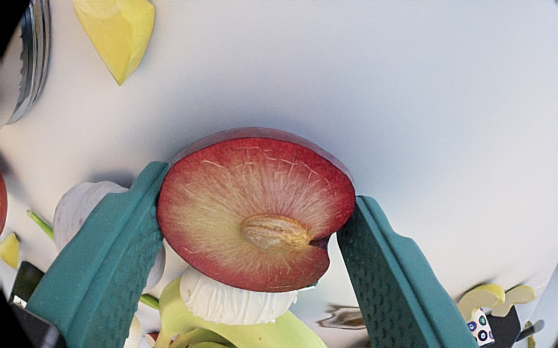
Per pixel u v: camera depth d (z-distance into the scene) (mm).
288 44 69
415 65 72
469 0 55
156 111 82
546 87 71
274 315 106
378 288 67
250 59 72
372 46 69
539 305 2128
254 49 70
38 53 53
